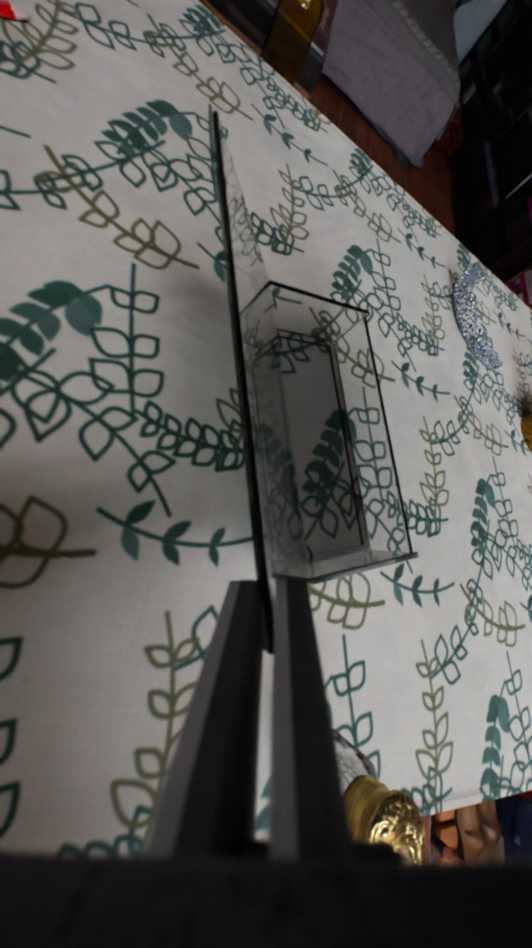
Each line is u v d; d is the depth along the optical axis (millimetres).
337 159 372
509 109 2318
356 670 224
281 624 66
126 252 213
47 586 153
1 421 159
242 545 205
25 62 210
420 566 280
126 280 209
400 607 258
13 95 201
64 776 140
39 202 193
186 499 195
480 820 1079
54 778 138
